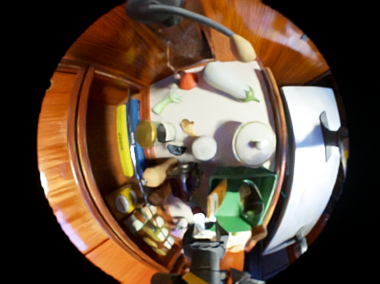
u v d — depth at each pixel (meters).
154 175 0.207
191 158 0.308
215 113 0.268
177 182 0.198
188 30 0.100
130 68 0.191
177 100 0.283
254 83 0.216
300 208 0.145
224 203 0.285
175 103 0.303
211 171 0.292
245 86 0.187
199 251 0.103
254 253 0.682
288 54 0.093
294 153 0.175
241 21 0.060
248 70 0.213
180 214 0.359
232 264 0.186
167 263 0.232
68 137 0.065
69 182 0.062
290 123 0.178
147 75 0.259
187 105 0.292
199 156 0.234
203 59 0.129
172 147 0.291
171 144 0.287
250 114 0.236
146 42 0.117
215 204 0.184
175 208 0.362
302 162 0.156
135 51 0.133
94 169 0.273
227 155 0.271
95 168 0.279
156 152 0.350
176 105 0.303
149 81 0.301
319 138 0.115
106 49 0.076
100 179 0.294
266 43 0.100
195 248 0.108
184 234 0.141
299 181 0.160
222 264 0.206
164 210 0.325
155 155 0.354
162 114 0.324
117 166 0.413
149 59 0.183
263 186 0.215
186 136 0.304
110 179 0.352
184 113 0.298
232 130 0.259
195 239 0.127
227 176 0.196
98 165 0.299
